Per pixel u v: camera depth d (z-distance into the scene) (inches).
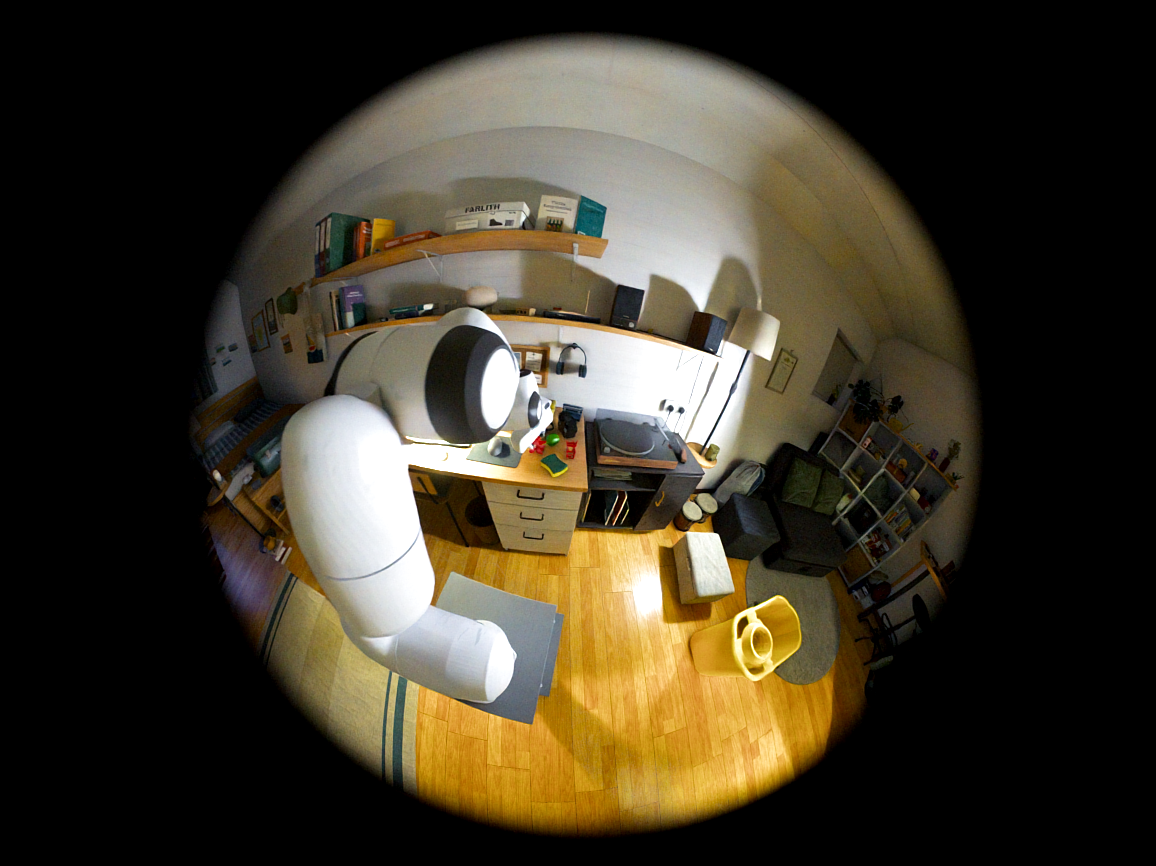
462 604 15.45
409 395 4.36
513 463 29.18
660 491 41.24
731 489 56.79
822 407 49.66
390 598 3.15
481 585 17.88
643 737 11.89
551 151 15.61
